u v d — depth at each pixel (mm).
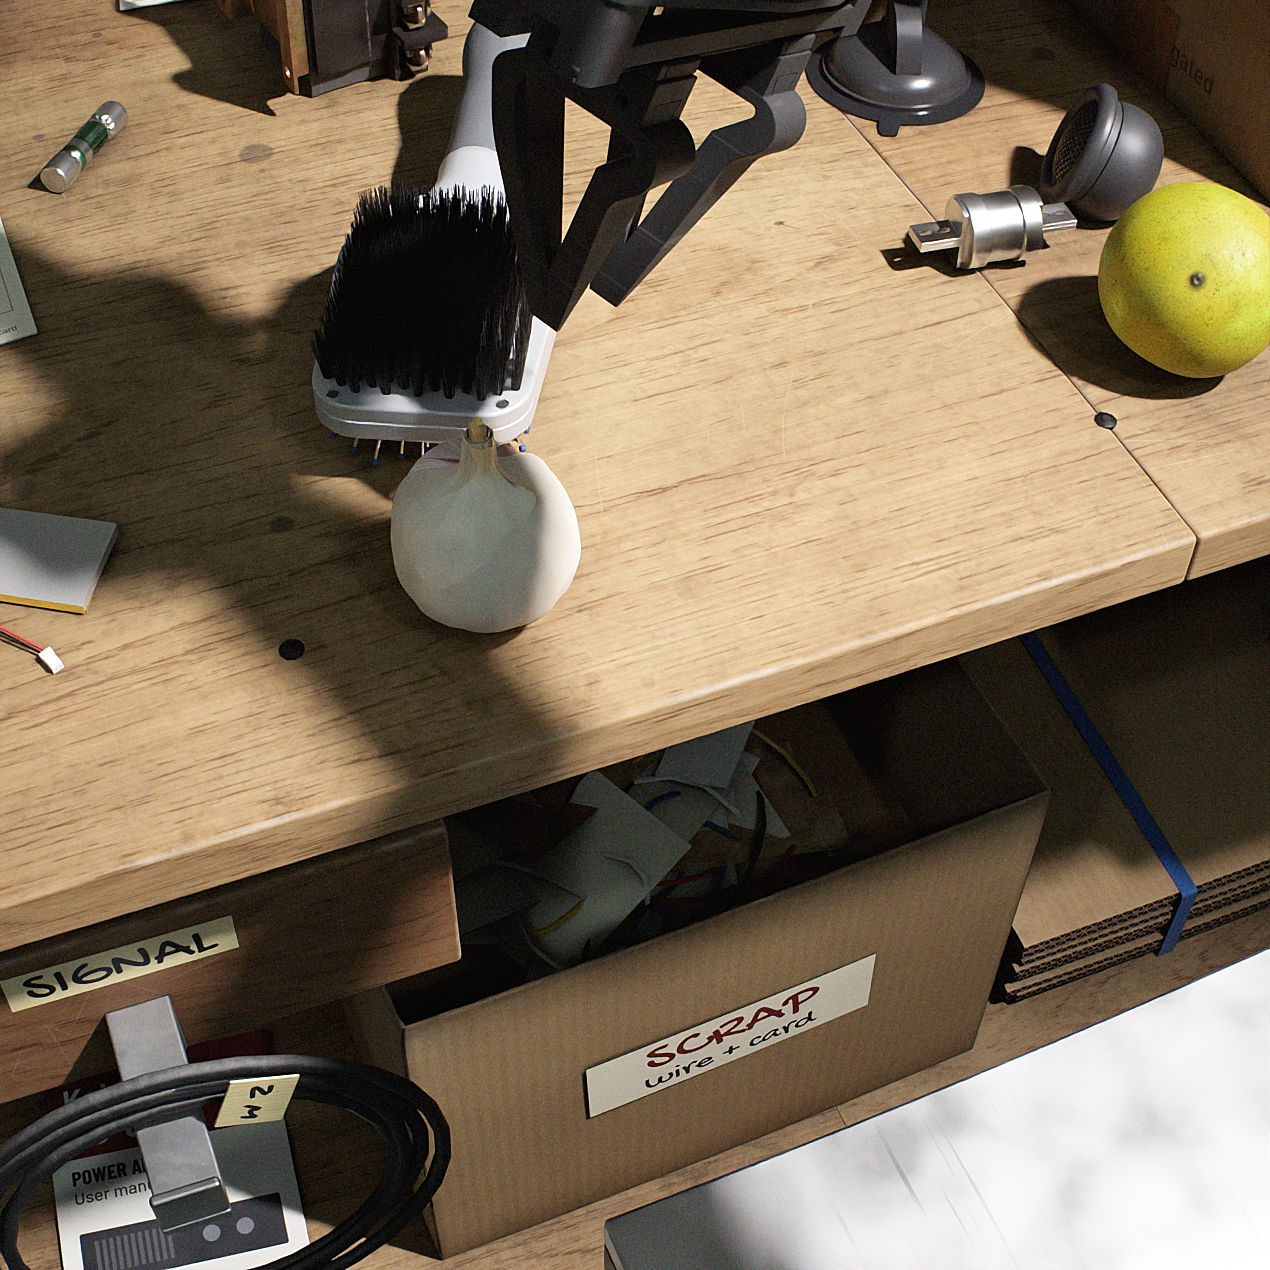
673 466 631
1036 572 602
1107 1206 584
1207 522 620
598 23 400
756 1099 1120
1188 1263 571
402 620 582
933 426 648
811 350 673
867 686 1198
